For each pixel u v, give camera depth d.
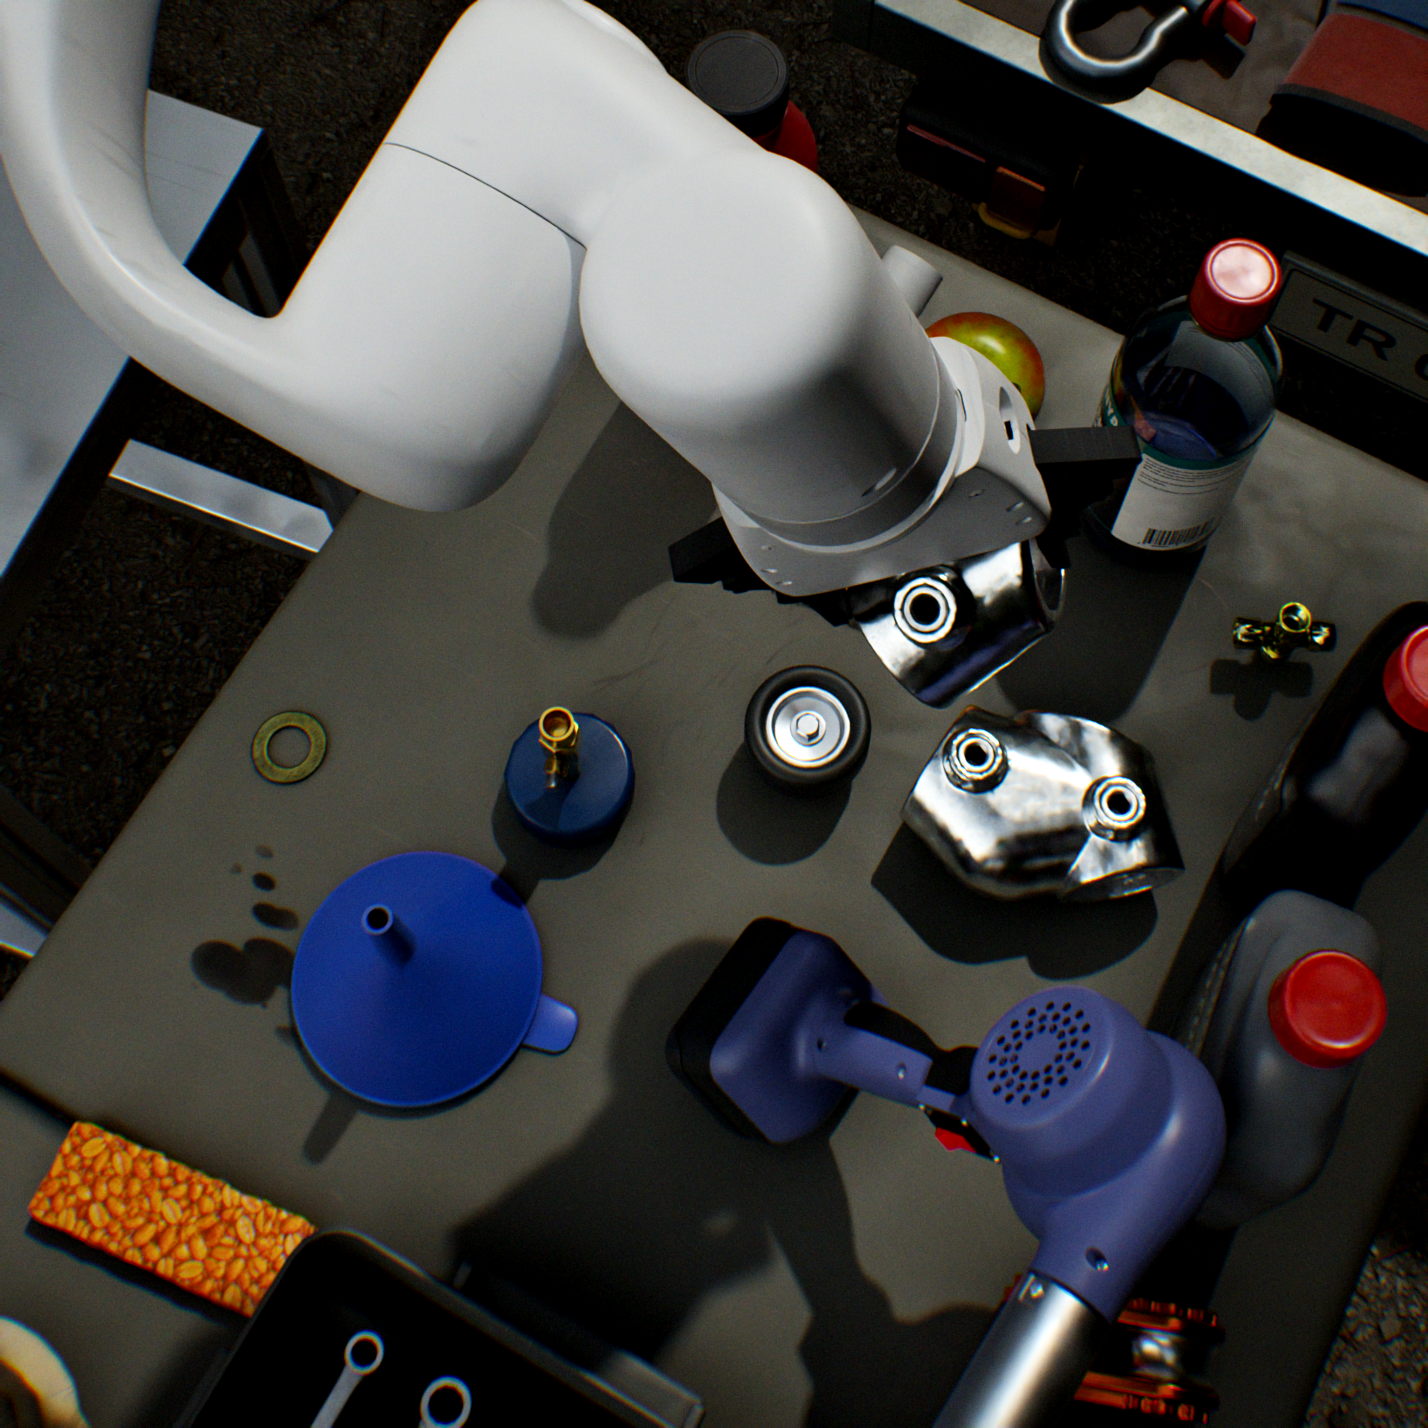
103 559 1.880
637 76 0.550
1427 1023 0.998
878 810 1.036
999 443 0.655
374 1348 0.896
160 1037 0.979
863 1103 0.975
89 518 1.897
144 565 1.878
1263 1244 0.952
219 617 1.858
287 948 0.999
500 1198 0.952
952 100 1.448
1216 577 1.095
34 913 1.280
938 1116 0.838
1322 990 0.782
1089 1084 0.766
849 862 1.024
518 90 0.548
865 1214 0.953
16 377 1.130
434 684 1.058
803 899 1.016
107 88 0.575
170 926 1.002
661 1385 0.880
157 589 1.868
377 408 0.535
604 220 0.538
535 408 0.560
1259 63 1.398
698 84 0.921
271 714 1.049
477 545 1.092
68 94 0.552
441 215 0.542
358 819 1.027
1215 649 1.078
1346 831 0.877
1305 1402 0.928
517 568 1.087
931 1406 0.919
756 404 0.516
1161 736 1.057
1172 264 2.044
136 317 0.540
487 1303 0.892
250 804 1.029
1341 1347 1.622
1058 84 1.385
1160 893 1.022
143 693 1.826
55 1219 0.930
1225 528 1.108
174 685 1.830
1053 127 1.423
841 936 1.008
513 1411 0.887
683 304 0.519
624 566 1.089
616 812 1.007
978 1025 0.992
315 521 1.749
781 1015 0.915
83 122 0.557
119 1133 0.961
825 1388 0.921
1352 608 1.090
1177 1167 0.772
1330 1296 0.944
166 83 2.104
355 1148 0.960
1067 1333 0.746
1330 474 1.123
